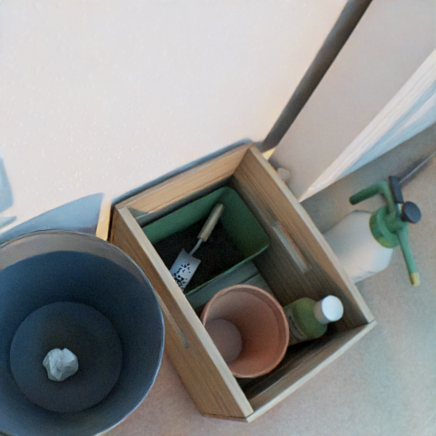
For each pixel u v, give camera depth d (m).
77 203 0.528
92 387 0.707
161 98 0.394
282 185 0.572
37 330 0.736
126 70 0.327
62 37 0.259
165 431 0.688
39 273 0.602
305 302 0.587
